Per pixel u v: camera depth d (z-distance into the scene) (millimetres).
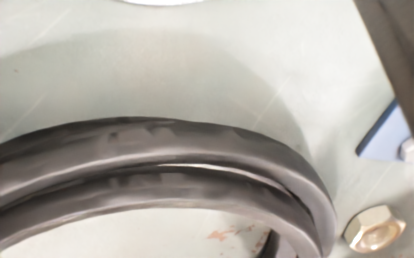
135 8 250
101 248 348
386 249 424
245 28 270
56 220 256
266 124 312
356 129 331
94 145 256
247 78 289
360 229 379
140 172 269
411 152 337
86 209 258
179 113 294
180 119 296
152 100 284
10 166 253
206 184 276
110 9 247
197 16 260
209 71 281
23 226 257
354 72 303
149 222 343
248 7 262
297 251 324
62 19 245
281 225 300
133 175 267
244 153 276
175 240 359
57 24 246
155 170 272
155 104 287
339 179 357
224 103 296
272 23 271
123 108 284
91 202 259
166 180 270
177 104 290
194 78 282
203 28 264
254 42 276
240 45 275
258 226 369
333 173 352
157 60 270
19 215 259
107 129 262
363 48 293
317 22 276
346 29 283
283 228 303
